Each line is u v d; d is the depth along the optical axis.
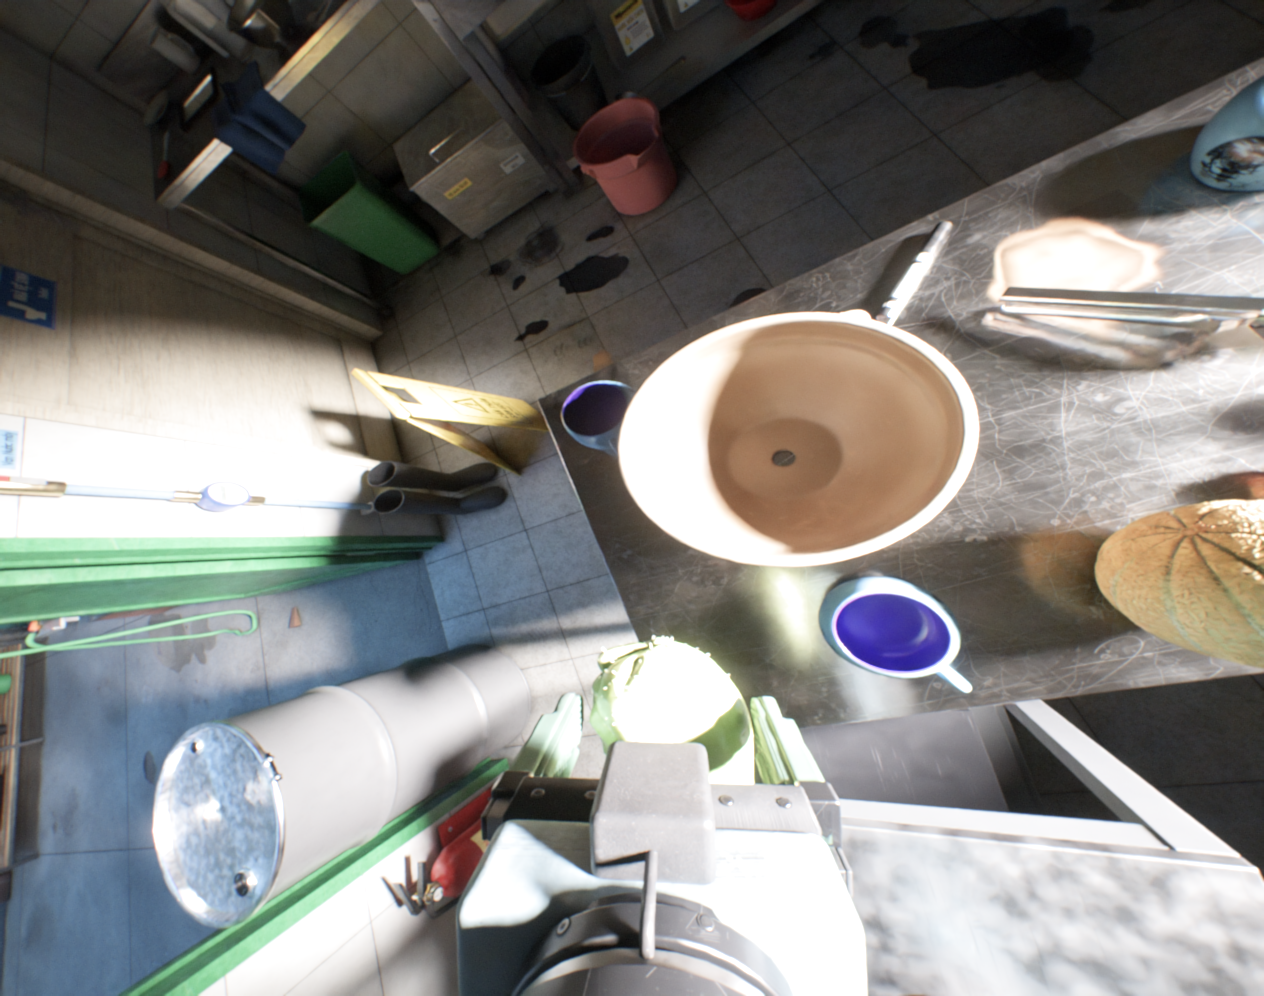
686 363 0.414
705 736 0.205
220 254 1.537
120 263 1.337
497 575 1.593
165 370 1.287
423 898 0.966
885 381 0.374
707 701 0.214
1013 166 1.133
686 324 1.444
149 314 1.331
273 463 1.313
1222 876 0.332
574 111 1.513
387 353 2.057
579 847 0.118
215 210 1.624
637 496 0.396
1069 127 1.097
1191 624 0.263
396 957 0.970
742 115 1.484
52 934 2.441
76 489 0.883
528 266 1.776
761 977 0.088
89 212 1.286
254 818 0.850
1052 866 0.370
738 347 0.411
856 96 1.333
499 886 0.107
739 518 0.433
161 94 1.462
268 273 1.682
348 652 1.843
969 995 0.378
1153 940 0.341
